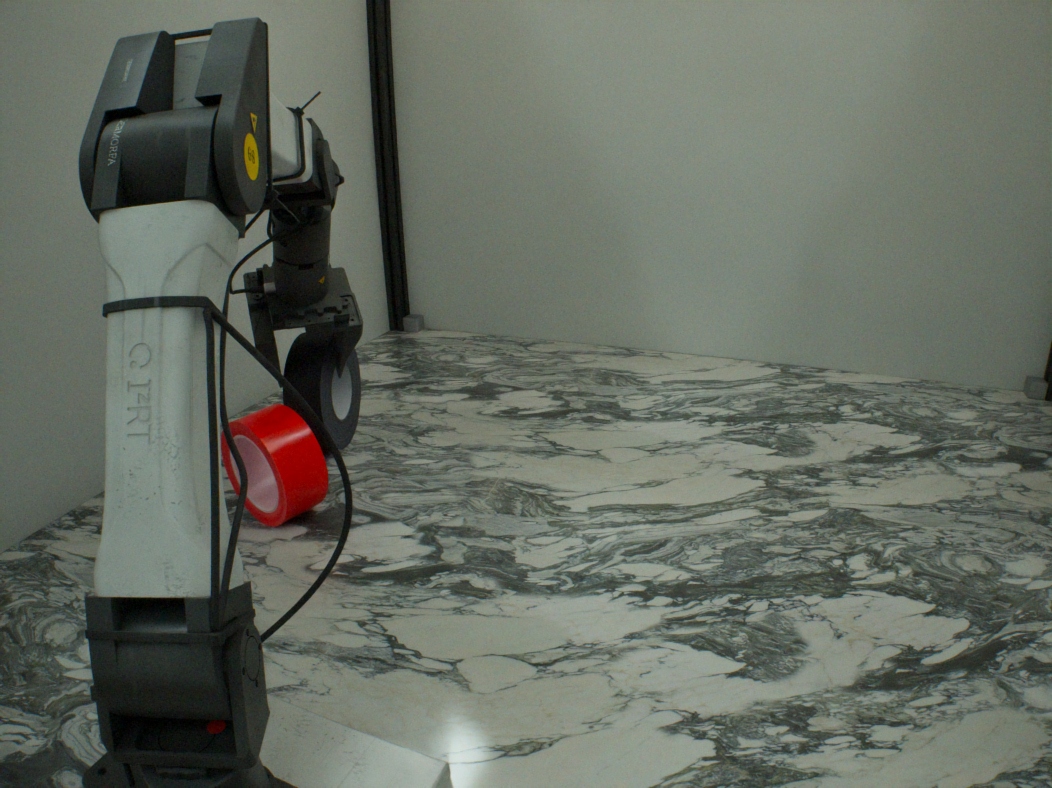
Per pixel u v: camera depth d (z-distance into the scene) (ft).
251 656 1.030
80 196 2.094
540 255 3.716
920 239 2.981
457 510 2.231
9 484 1.944
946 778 1.158
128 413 0.984
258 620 1.710
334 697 1.468
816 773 1.226
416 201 3.866
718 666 1.542
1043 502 2.087
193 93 1.229
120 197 1.036
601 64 3.233
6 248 1.854
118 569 0.947
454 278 3.955
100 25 2.015
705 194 3.287
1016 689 1.346
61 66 1.912
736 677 1.504
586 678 1.528
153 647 0.933
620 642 1.638
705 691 1.470
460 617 1.739
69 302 2.118
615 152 3.371
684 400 3.037
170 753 0.943
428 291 4.049
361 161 3.642
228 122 1.055
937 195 2.881
